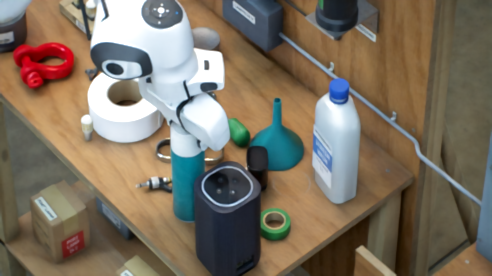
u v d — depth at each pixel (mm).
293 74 3109
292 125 3009
